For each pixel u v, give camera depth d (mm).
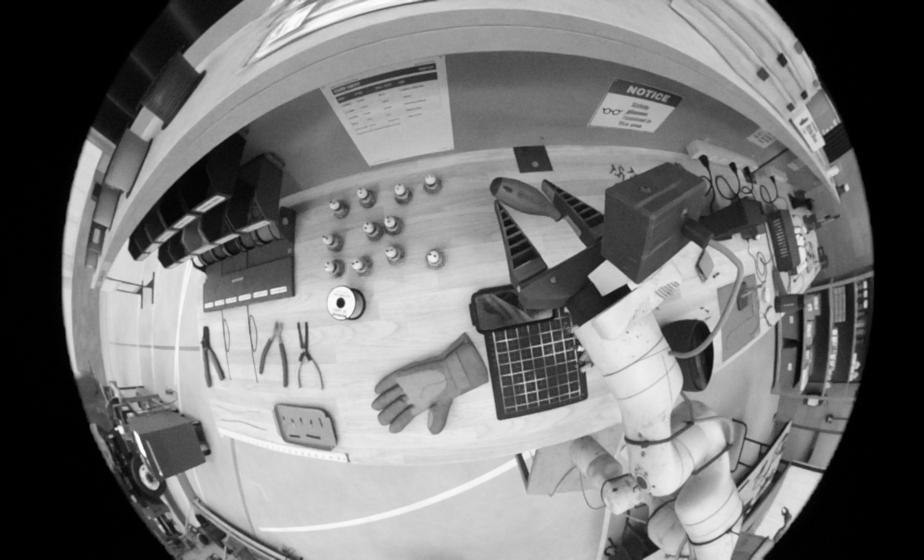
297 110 303
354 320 546
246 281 549
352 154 473
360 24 72
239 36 95
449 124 445
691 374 354
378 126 408
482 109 416
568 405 511
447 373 476
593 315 200
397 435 505
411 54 96
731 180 606
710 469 112
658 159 608
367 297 554
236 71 75
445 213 581
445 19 77
